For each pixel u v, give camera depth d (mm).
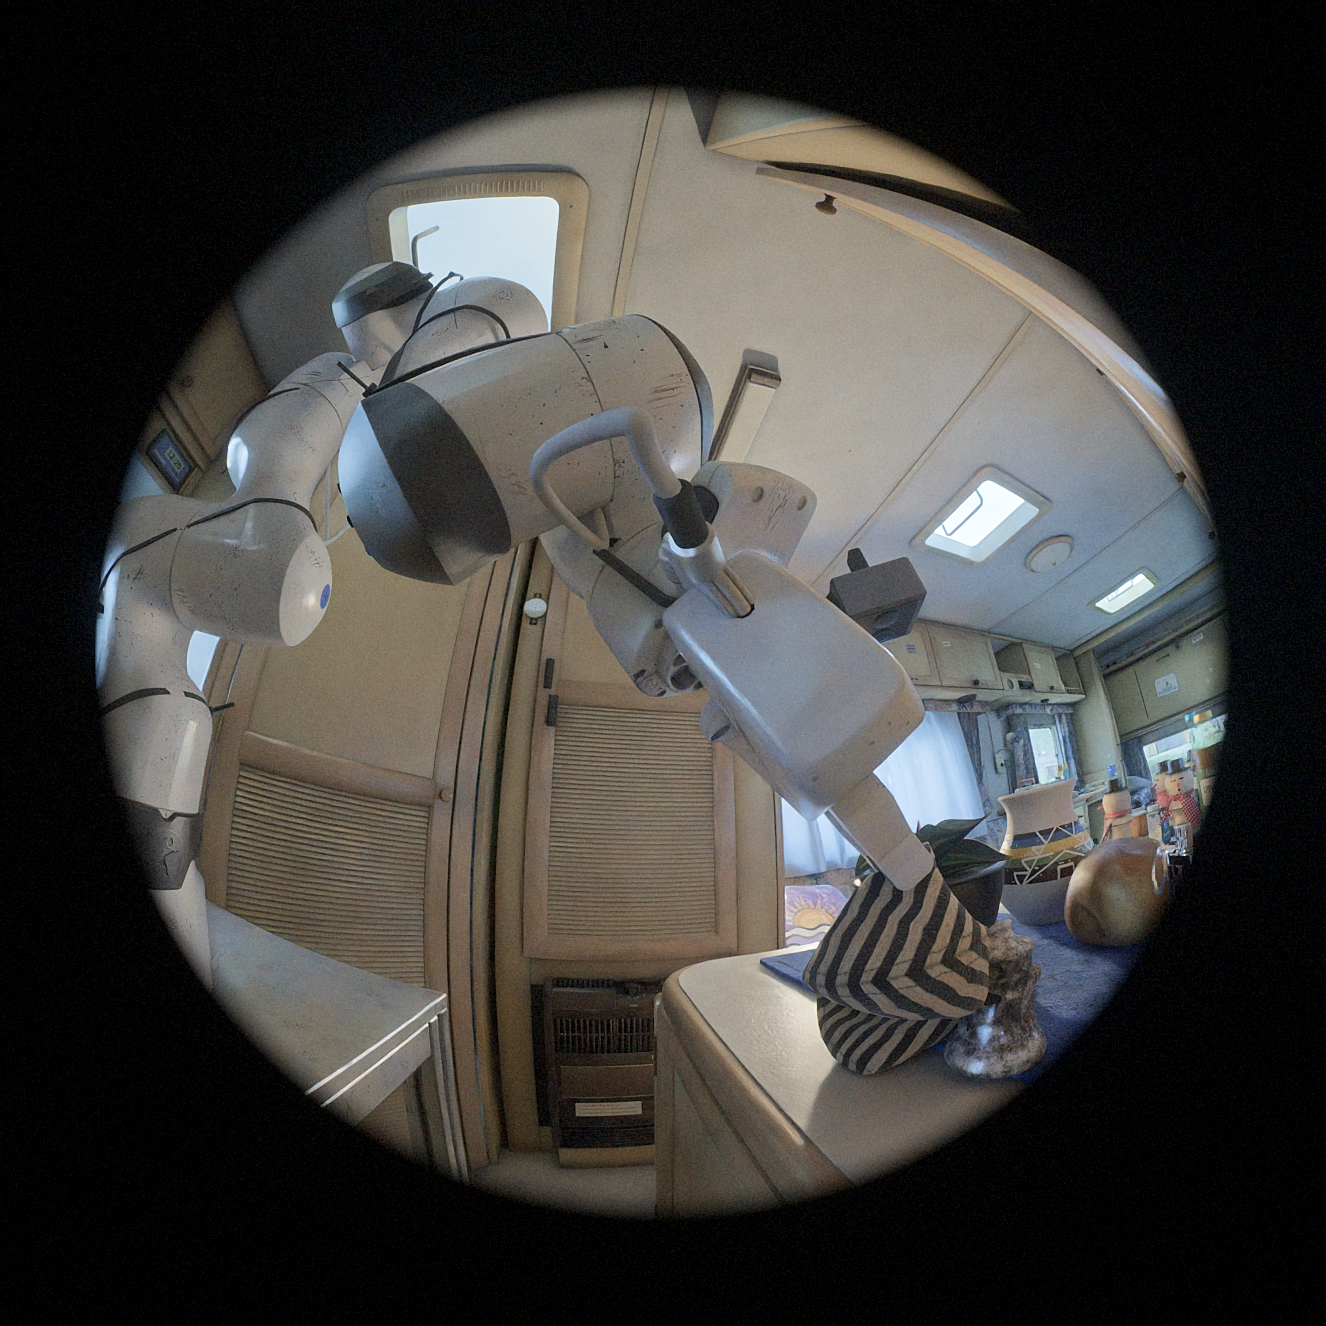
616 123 335
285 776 520
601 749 1002
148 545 142
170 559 156
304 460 261
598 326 148
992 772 2073
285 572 214
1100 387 629
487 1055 598
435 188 388
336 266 479
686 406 165
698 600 111
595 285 672
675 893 889
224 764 425
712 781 1022
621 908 851
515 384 132
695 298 707
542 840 874
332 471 689
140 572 137
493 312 234
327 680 634
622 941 812
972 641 2072
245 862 408
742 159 401
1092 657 2170
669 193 479
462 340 228
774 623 96
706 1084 156
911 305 639
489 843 867
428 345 207
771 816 1021
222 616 191
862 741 78
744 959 316
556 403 139
